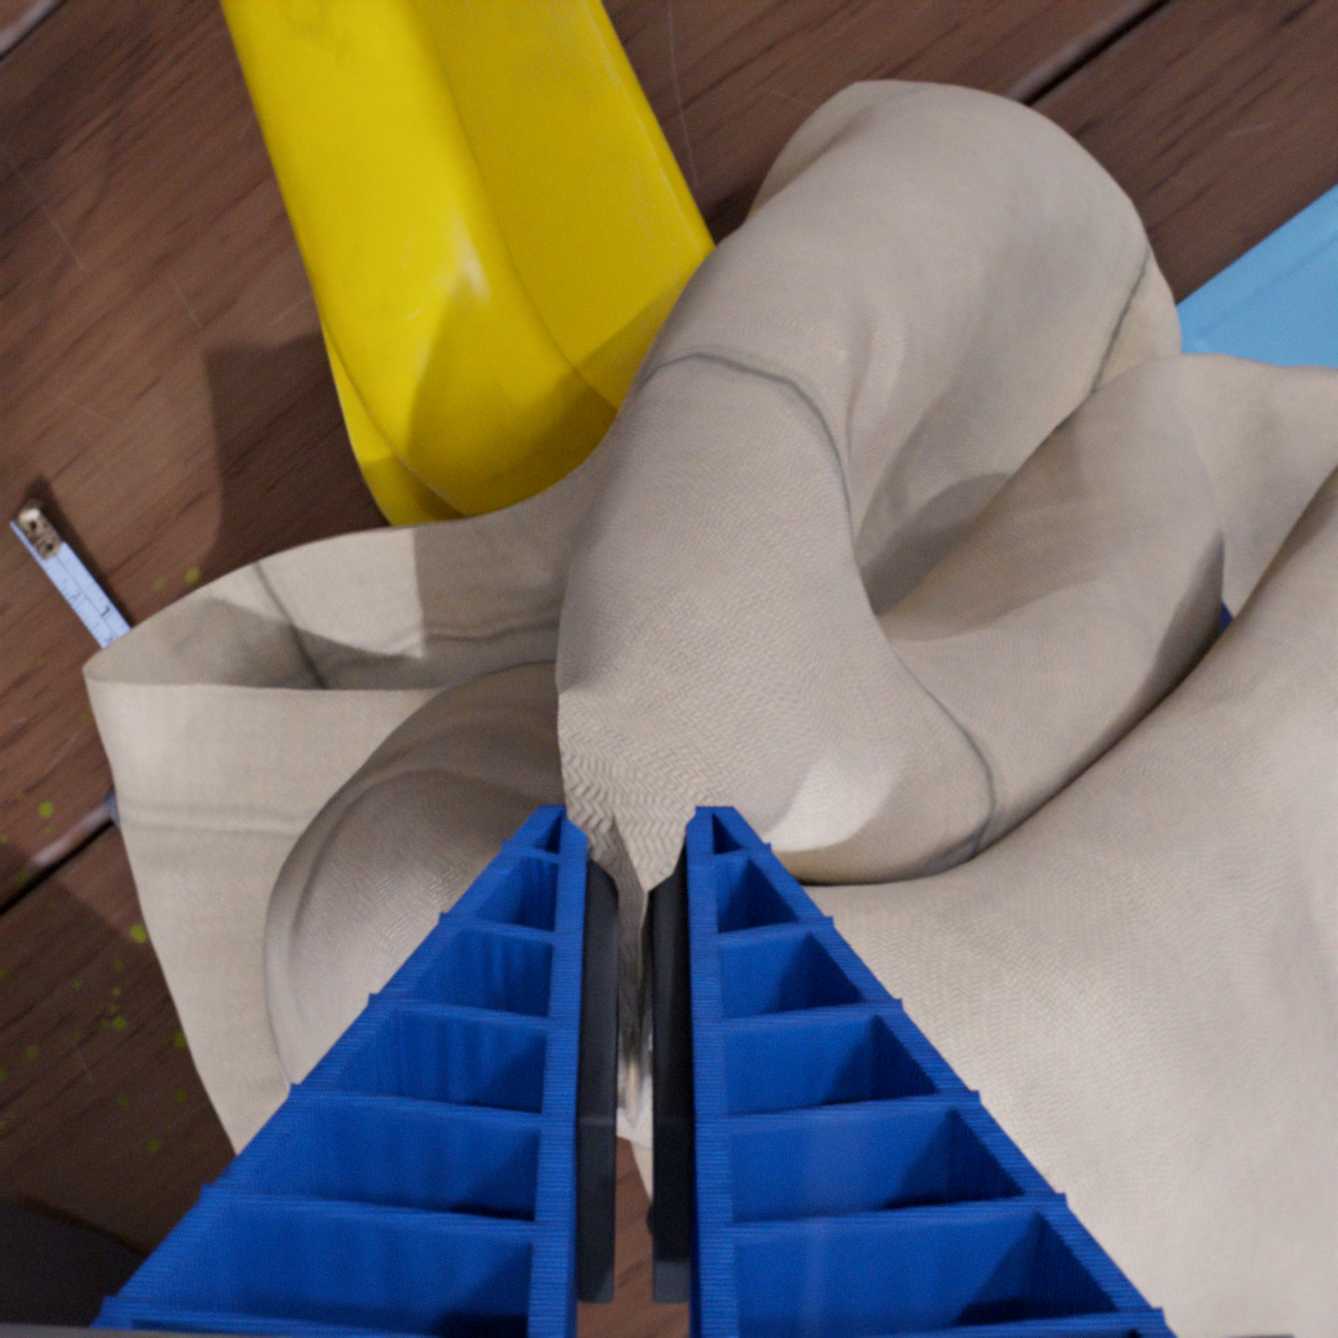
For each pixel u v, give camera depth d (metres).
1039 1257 0.112
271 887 0.345
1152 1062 0.184
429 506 0.355
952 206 0.275
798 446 0.194
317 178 0.311
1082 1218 0.179
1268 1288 0.212
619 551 0.178
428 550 0.340
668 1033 0.129
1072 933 0.182
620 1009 0.151
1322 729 0.219
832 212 0.255
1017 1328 0.103
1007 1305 0.114
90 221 0.417
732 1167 0.119
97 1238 0.391
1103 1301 0.106
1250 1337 0.098
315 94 0.311
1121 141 0.364
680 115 0.385
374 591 0.351
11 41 0.427
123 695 0.344
